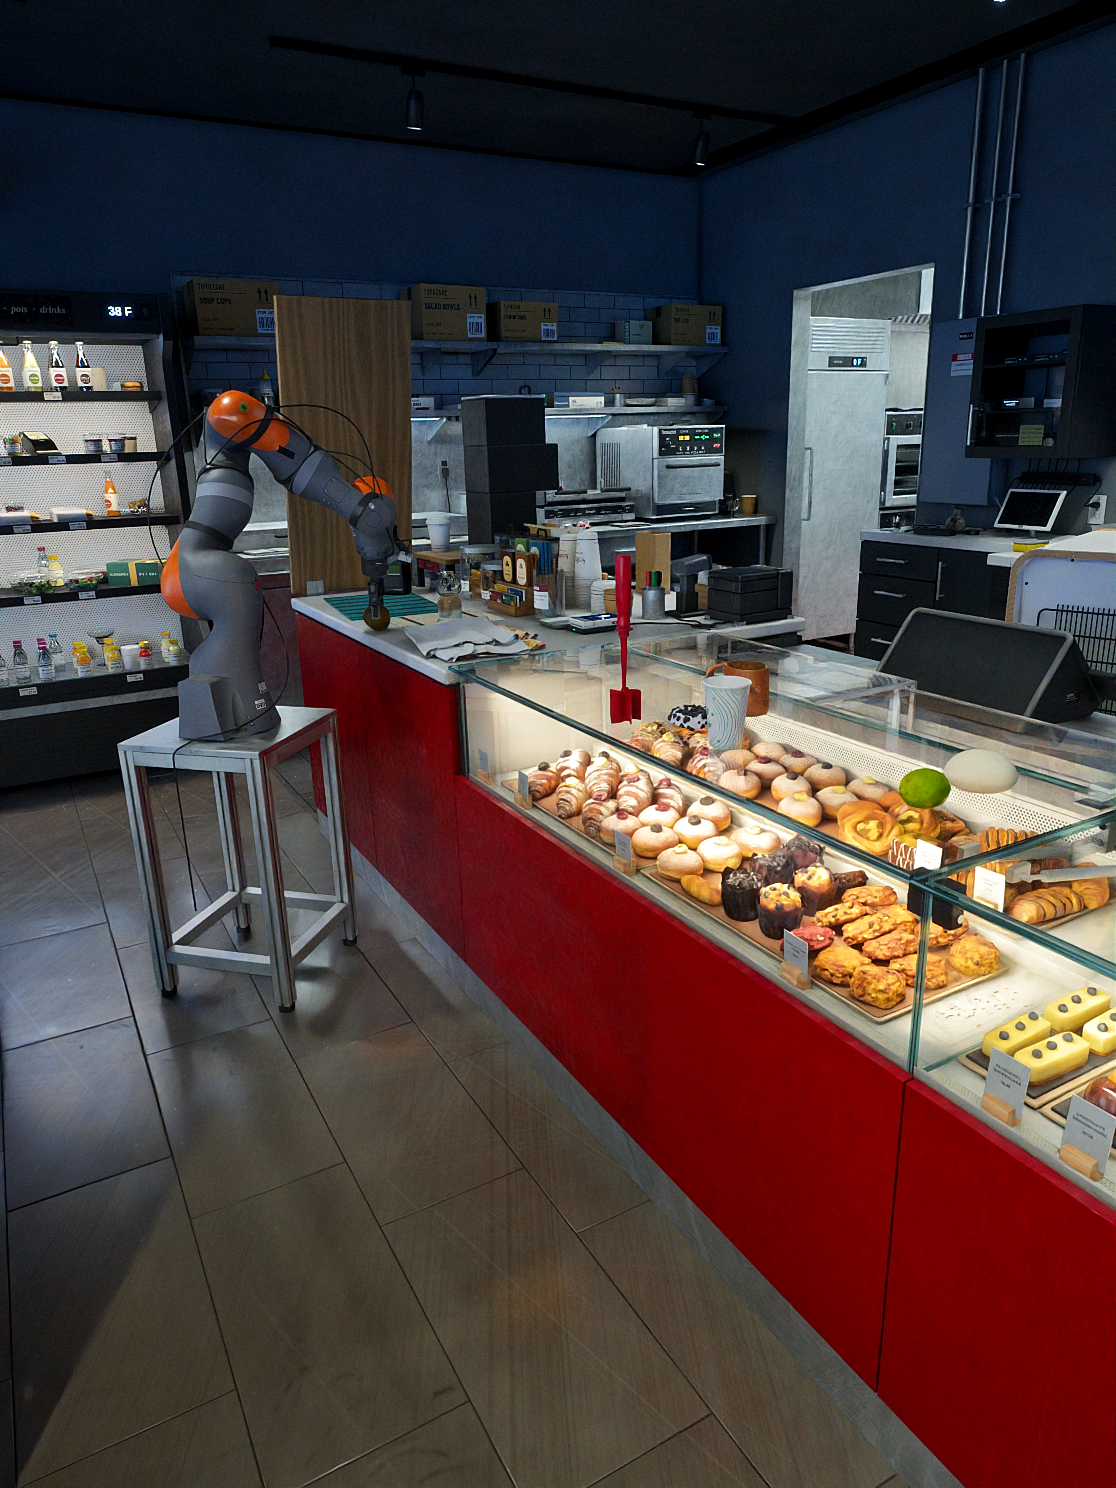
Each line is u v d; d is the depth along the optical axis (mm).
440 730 2422
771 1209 1527
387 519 2596
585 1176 1943
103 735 4236
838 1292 1415
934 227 4492
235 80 4012
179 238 4568
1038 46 3889
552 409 5365
